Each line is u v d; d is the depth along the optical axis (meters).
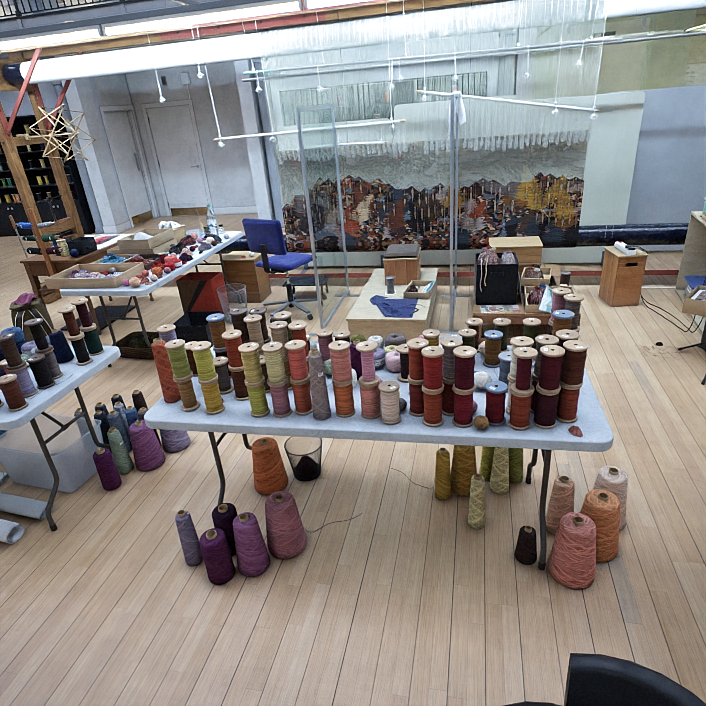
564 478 2.282
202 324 4.519
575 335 1.826
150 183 10.446
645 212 5.773
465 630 1.968
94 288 3.871
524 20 4.261
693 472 2.645
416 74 7.665
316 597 2.152
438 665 1.855
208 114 9.632
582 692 1.249
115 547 2.495
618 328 4.238
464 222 5.077
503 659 1.856
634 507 2.462
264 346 1.952
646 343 3.961
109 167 9.294
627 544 2.270
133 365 4.338
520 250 4.551
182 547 2.316
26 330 4.799
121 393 3.907
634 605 2.005
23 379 2.347
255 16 4.458
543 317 3.956
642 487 2.577
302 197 5.312
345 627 2.019
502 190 4.869
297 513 2.329
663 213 5.739
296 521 2.317
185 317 4.446
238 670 1.897
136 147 10.139
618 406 3.230
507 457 2.537
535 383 1.886
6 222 9.957
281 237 4.505
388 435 1.911
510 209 4.930
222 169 10.050
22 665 1.983
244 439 2.743
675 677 1.754
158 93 9.656
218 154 9.933
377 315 4.245
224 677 1.878
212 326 2.268
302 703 1.775
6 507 2.763
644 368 3.625
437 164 4.893
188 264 4.301
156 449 3.011
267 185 8.606
